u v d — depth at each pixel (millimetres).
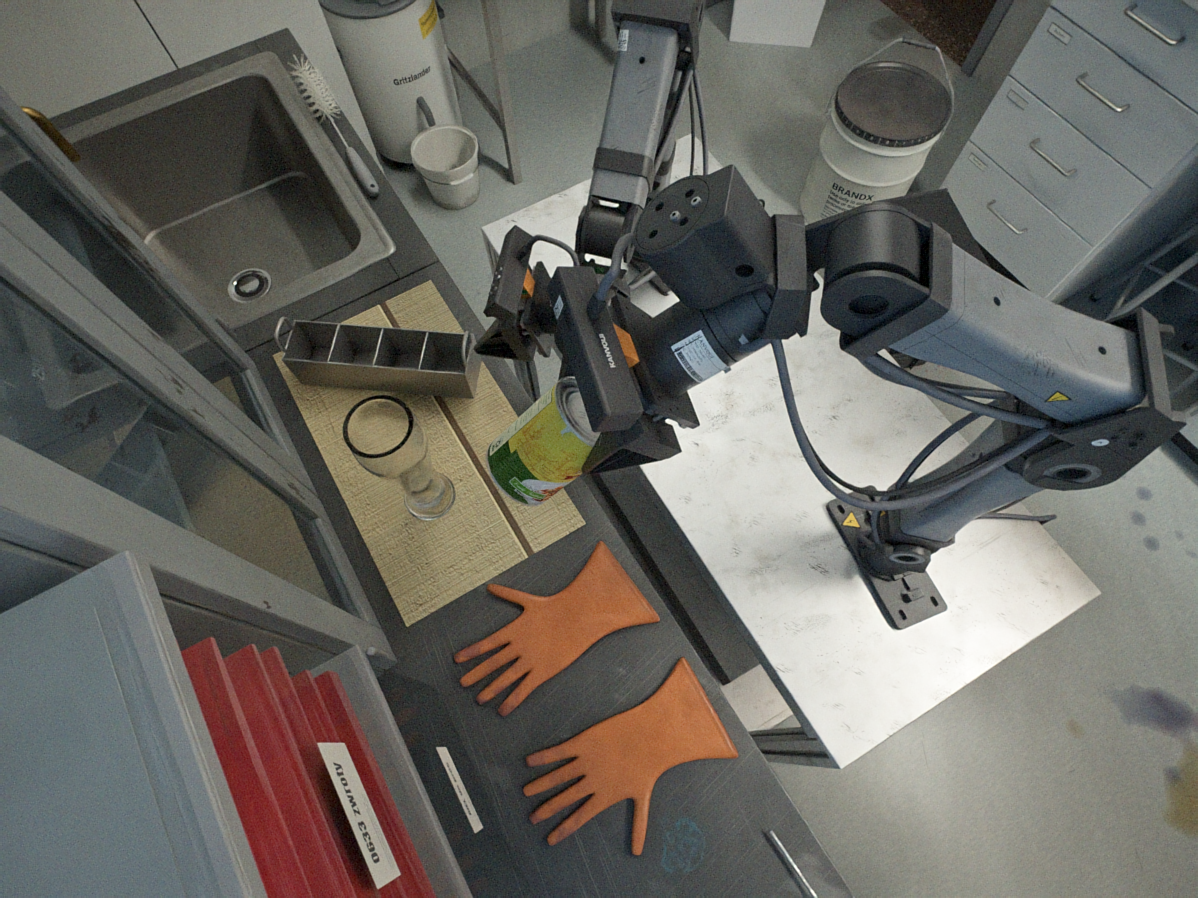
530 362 1454
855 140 1901
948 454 930
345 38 1933
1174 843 1536
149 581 304
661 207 420
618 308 491
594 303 443
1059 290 1949
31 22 1449
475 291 2169
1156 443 452
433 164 2290
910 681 816
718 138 2408
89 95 1612
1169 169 1541
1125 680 1674
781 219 414
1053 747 1619
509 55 2597
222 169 1382
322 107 1192
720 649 1478
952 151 2363
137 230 1377
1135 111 1543
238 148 1366
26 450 328
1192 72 1417
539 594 876
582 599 860
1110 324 449
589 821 774
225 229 1408
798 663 827
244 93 1292
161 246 1393
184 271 1367
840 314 416
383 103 2109
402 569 891
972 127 2405
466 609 871
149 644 284
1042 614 844
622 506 1611
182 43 1626
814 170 2127
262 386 977
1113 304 2104
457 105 2302
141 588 295
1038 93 1709
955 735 1633
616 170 707
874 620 845
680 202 404
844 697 811
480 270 2202
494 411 980
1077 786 1585
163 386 568
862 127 1871
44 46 1493
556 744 806
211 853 254
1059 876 1516
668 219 404
